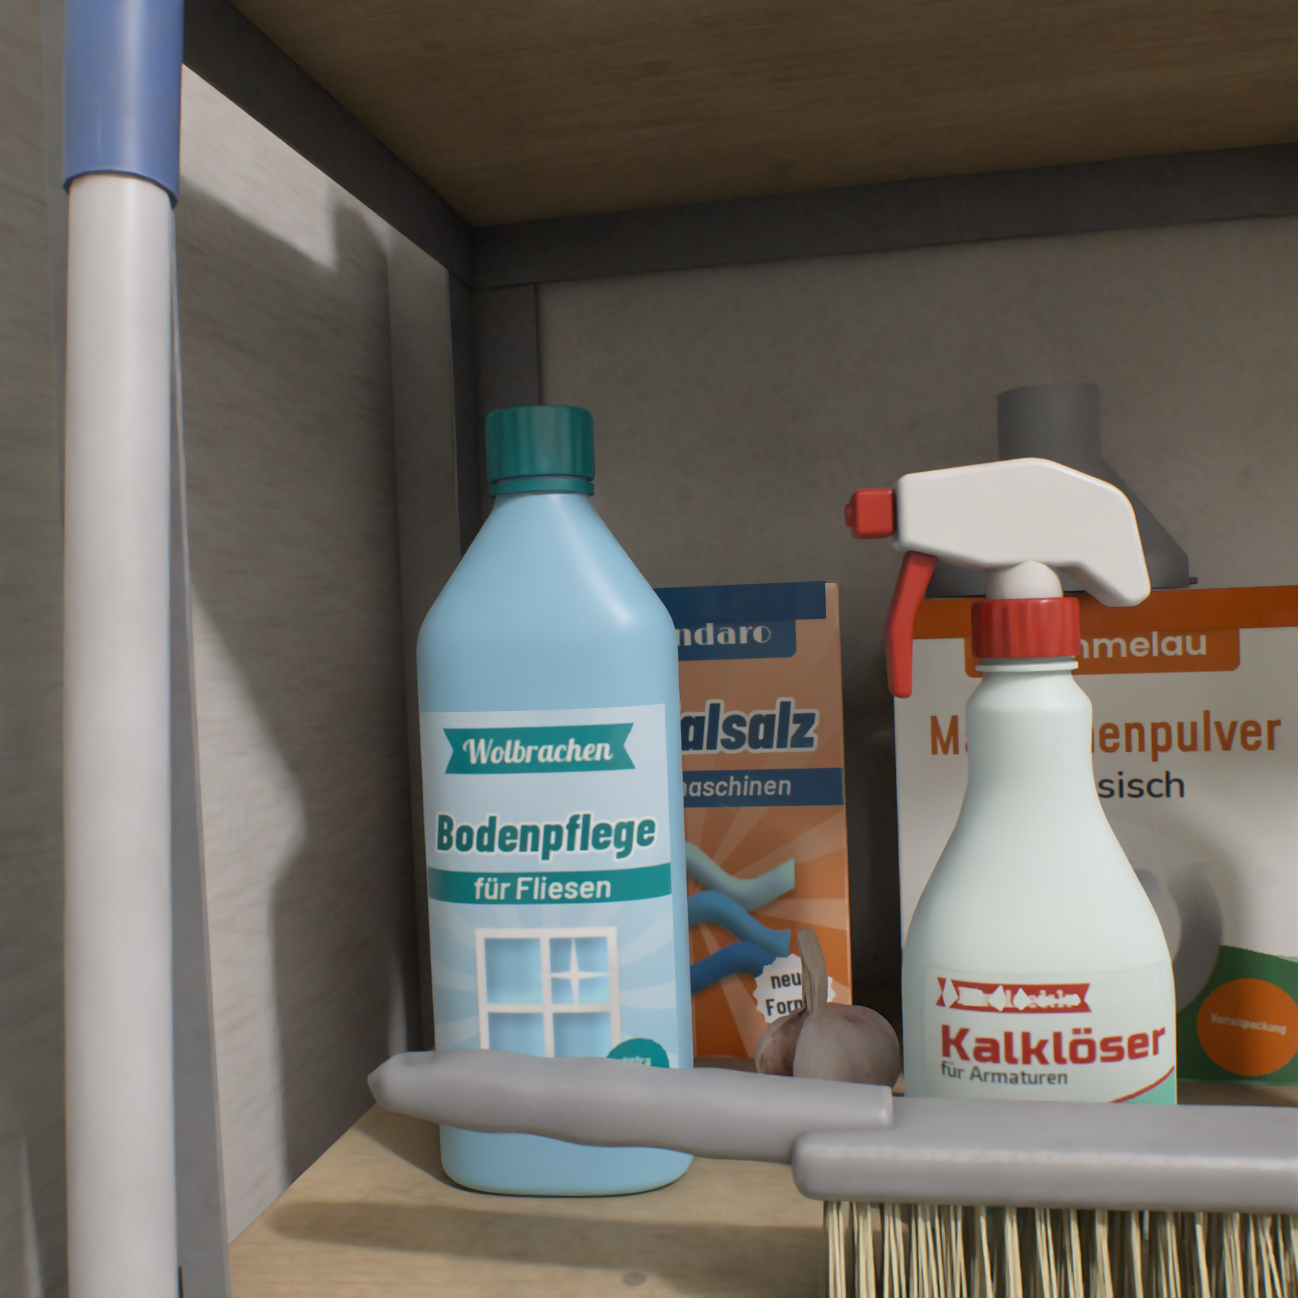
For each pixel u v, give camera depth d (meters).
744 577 0.620
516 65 0.449
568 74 0.458
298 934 0.530
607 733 0.385
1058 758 0.350
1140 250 0.574
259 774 0.502
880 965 0.613
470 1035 0.394
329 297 0.581
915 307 0.597
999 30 0.434
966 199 0.582
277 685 0.520
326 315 0.578
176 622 0.306
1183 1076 0.464
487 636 0.387
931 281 0.595
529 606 0.388
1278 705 0.451
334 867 0.567
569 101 0.482
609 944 0.387
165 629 0.273
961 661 0.478
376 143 0.512
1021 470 0.355
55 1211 0.368
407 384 0.653
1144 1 0.415
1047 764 0.350
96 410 0.266
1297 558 0.565
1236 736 0.455
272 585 0.518
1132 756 0.464
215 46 0.385
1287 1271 0.329
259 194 0.516
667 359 0.624
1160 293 0.573
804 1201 0.384
